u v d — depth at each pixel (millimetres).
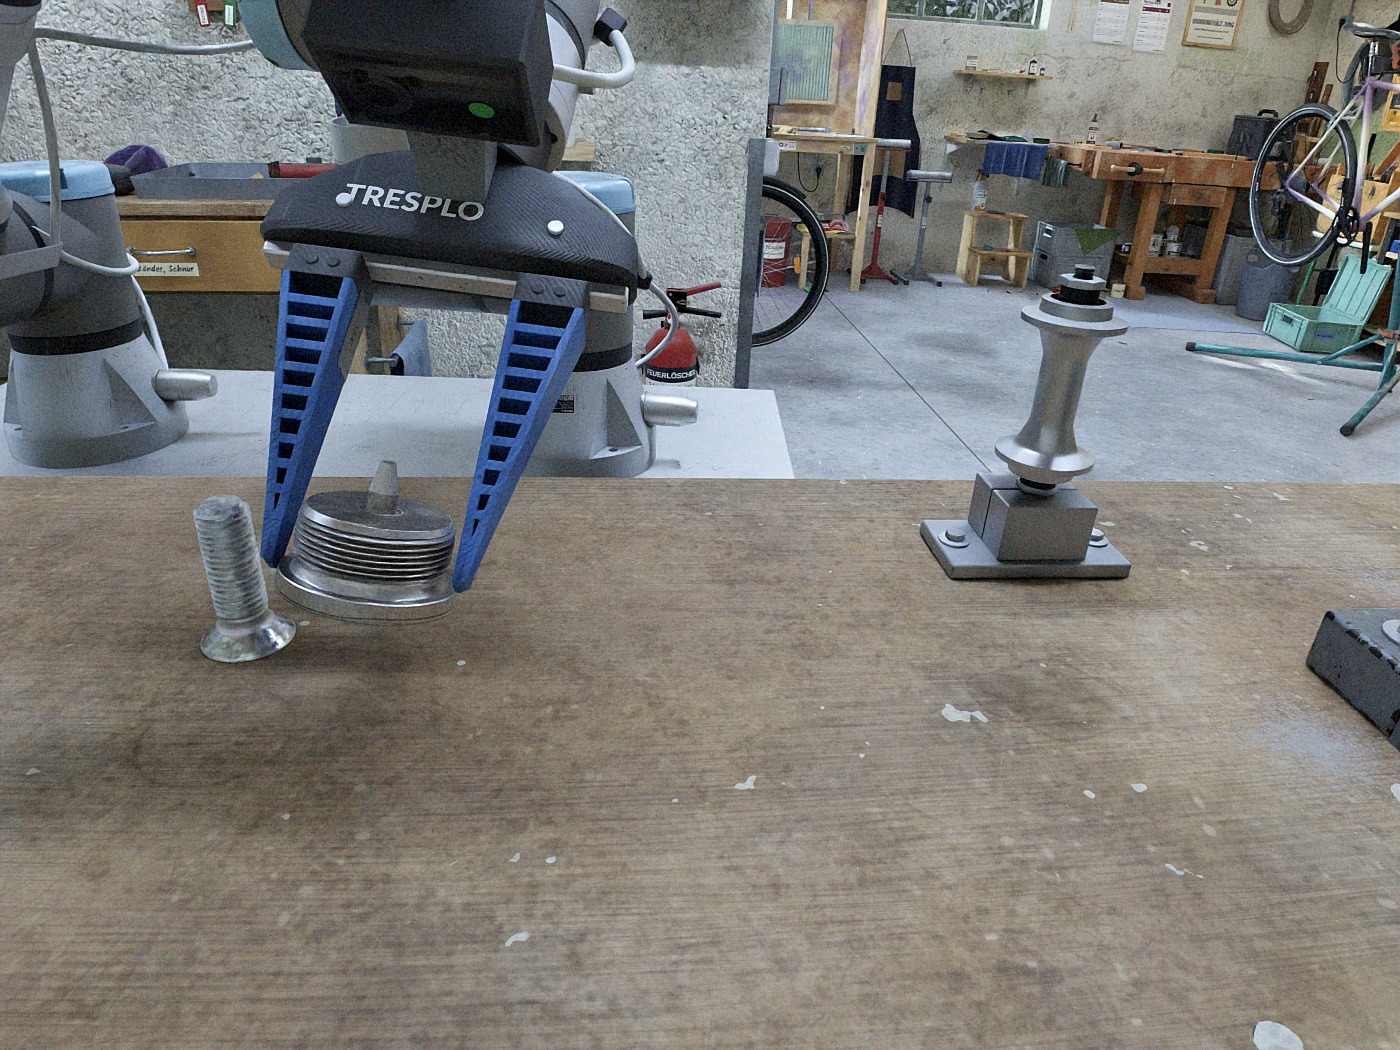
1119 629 381
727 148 1801
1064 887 255
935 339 4344
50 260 561
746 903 246
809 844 267
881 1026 214
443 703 318
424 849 258
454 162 307
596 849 261
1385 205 3265
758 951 232
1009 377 3828
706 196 1841
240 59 1652
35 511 435
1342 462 3105
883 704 329
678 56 1719
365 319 325
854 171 5554
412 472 654
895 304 4996
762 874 256
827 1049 208
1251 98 5557
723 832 270
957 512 480
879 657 356
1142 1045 211
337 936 230
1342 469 3043
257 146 1720
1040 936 239
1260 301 5083
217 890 240
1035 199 5749
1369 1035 213
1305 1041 212
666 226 1860
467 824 268
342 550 256
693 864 258
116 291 632
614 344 629
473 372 1968
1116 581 419
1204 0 5264
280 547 277
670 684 334
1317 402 3743
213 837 257
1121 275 6026
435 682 329
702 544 435
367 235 313
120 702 309
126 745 289
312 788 277
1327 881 258
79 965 216
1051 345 386
